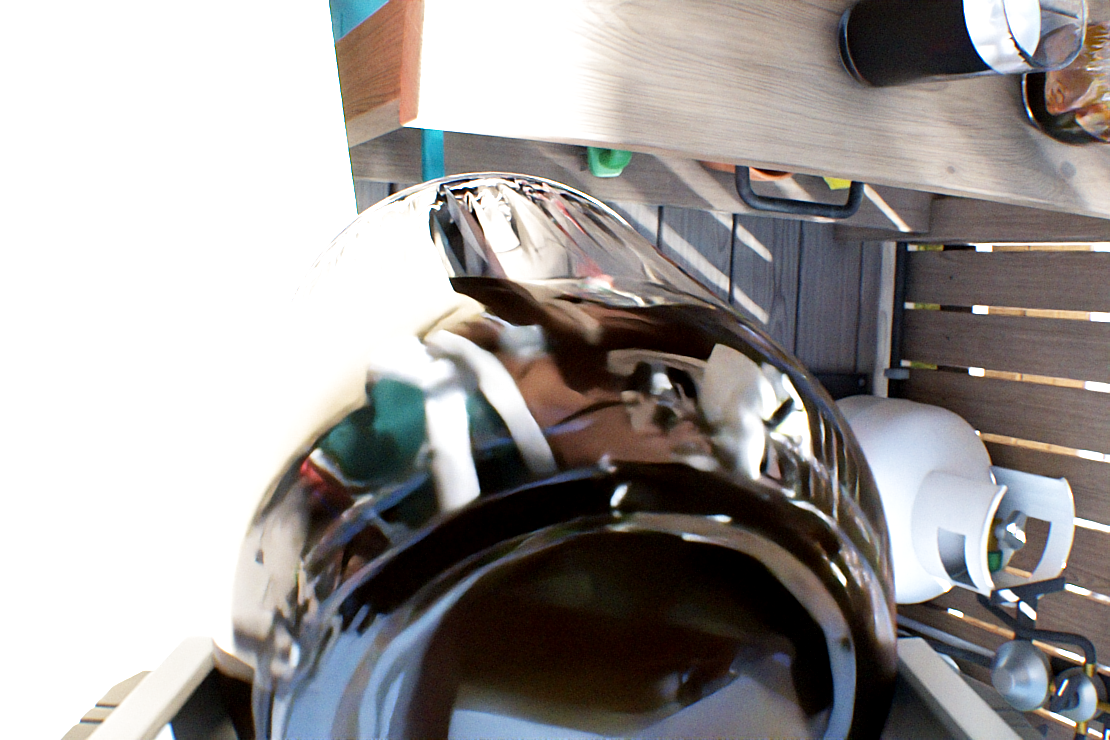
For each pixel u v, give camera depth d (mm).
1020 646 1260
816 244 1689
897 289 1696
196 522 431
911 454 1388
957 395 1615
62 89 392
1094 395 1385
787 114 561
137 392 416
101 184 403
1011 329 1519
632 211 1515
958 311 1628
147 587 423
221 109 424
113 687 111
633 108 514
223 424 434
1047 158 674
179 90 415
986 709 101
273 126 435
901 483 1375
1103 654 1355
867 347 1762
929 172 618
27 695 401
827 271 1705
